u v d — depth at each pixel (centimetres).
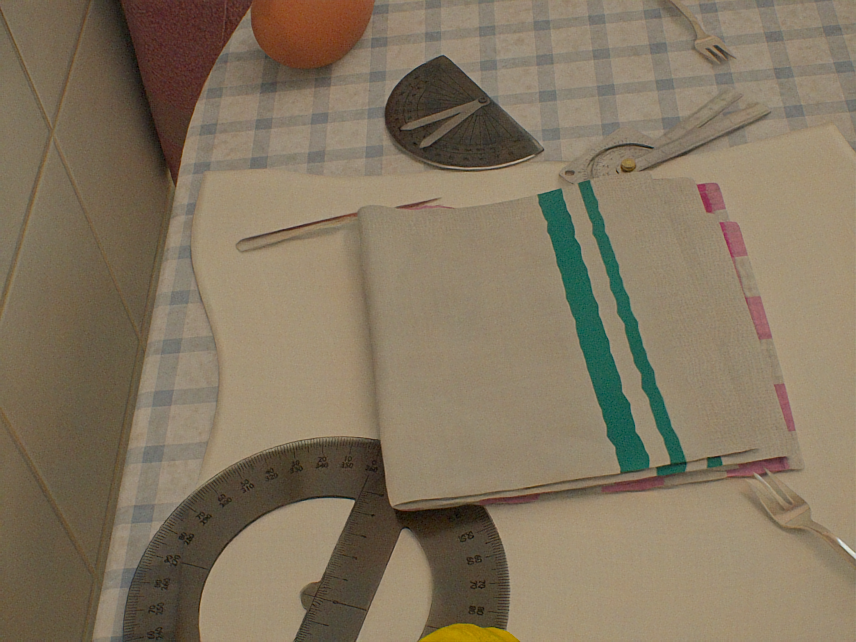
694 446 53.5
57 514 82.4
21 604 76.1
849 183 63.3
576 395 56.2
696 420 54.5
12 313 78.1
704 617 49.8
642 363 56.8
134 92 104.8
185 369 61.1
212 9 94.6
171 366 61.4
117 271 97.3
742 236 61.7
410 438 55.1
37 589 78.5
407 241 63.0
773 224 62.2
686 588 50.6
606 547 52.2
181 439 58.5
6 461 75.6
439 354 58.5
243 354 61.2
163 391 60.5
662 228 61.8
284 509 55.3
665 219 62.1
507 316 59.5
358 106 71.9
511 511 53.8
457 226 63.8
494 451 54.6
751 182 64.2
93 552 88.0
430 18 76.2
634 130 67.4
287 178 68.4
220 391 59.9
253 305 63.1
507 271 61.3
